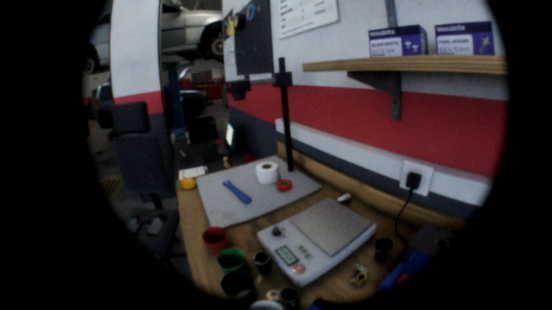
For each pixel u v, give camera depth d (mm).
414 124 431
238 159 1319
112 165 2285
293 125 849
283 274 320
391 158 455
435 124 381
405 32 275
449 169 337
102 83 7181
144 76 1557
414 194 433
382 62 247
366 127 568
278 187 678
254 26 1102
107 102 3962
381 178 532
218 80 11474
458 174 307
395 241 373
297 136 822
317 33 688
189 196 631
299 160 882
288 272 294
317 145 714
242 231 472
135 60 1477
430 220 364
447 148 355
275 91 1023
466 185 276
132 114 935
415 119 427
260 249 404
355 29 544
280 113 1012
